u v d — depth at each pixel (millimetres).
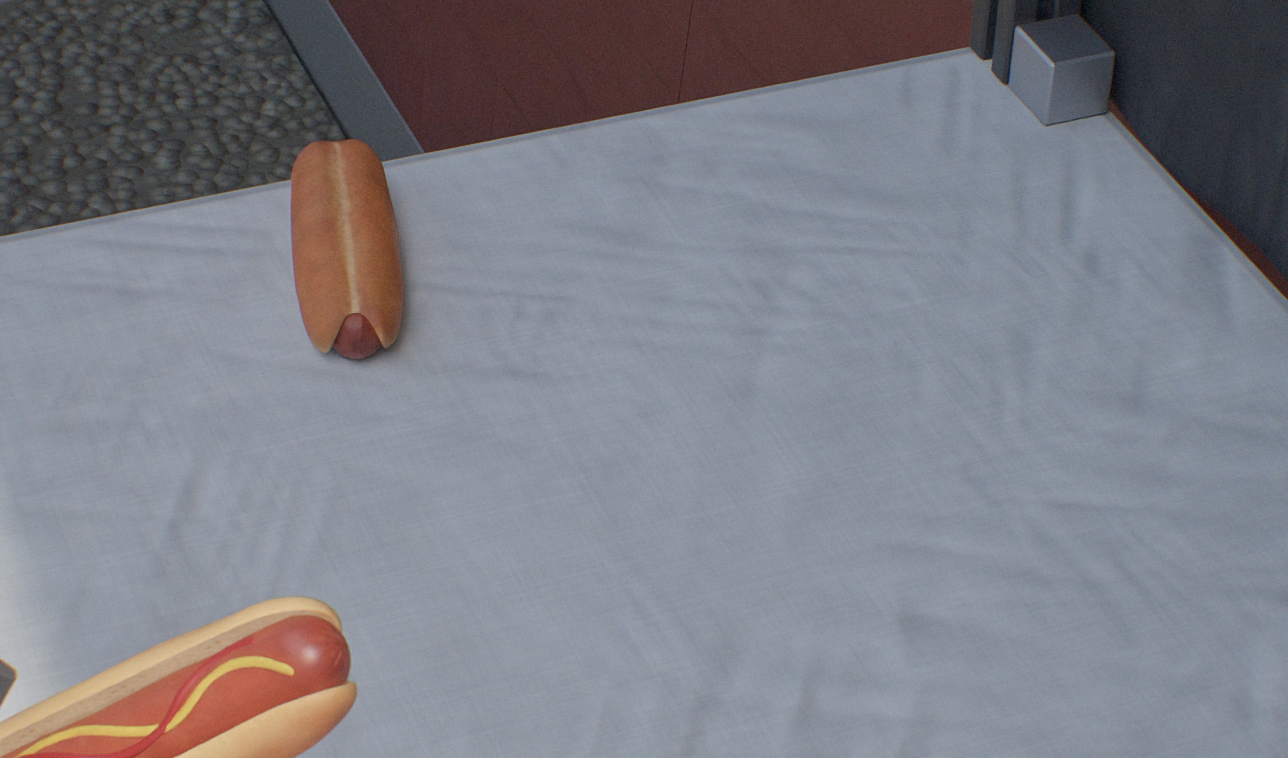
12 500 1240
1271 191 1383
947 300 1367
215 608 1192
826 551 1229
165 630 1181
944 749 1141
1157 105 1452
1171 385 1322
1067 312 1363
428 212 1411
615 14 2288
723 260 1387
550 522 1239
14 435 1274
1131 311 1365
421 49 2810
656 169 1445
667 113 1484
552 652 1178
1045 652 1185
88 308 1345
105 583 1202
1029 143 1471
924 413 1302
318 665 791
